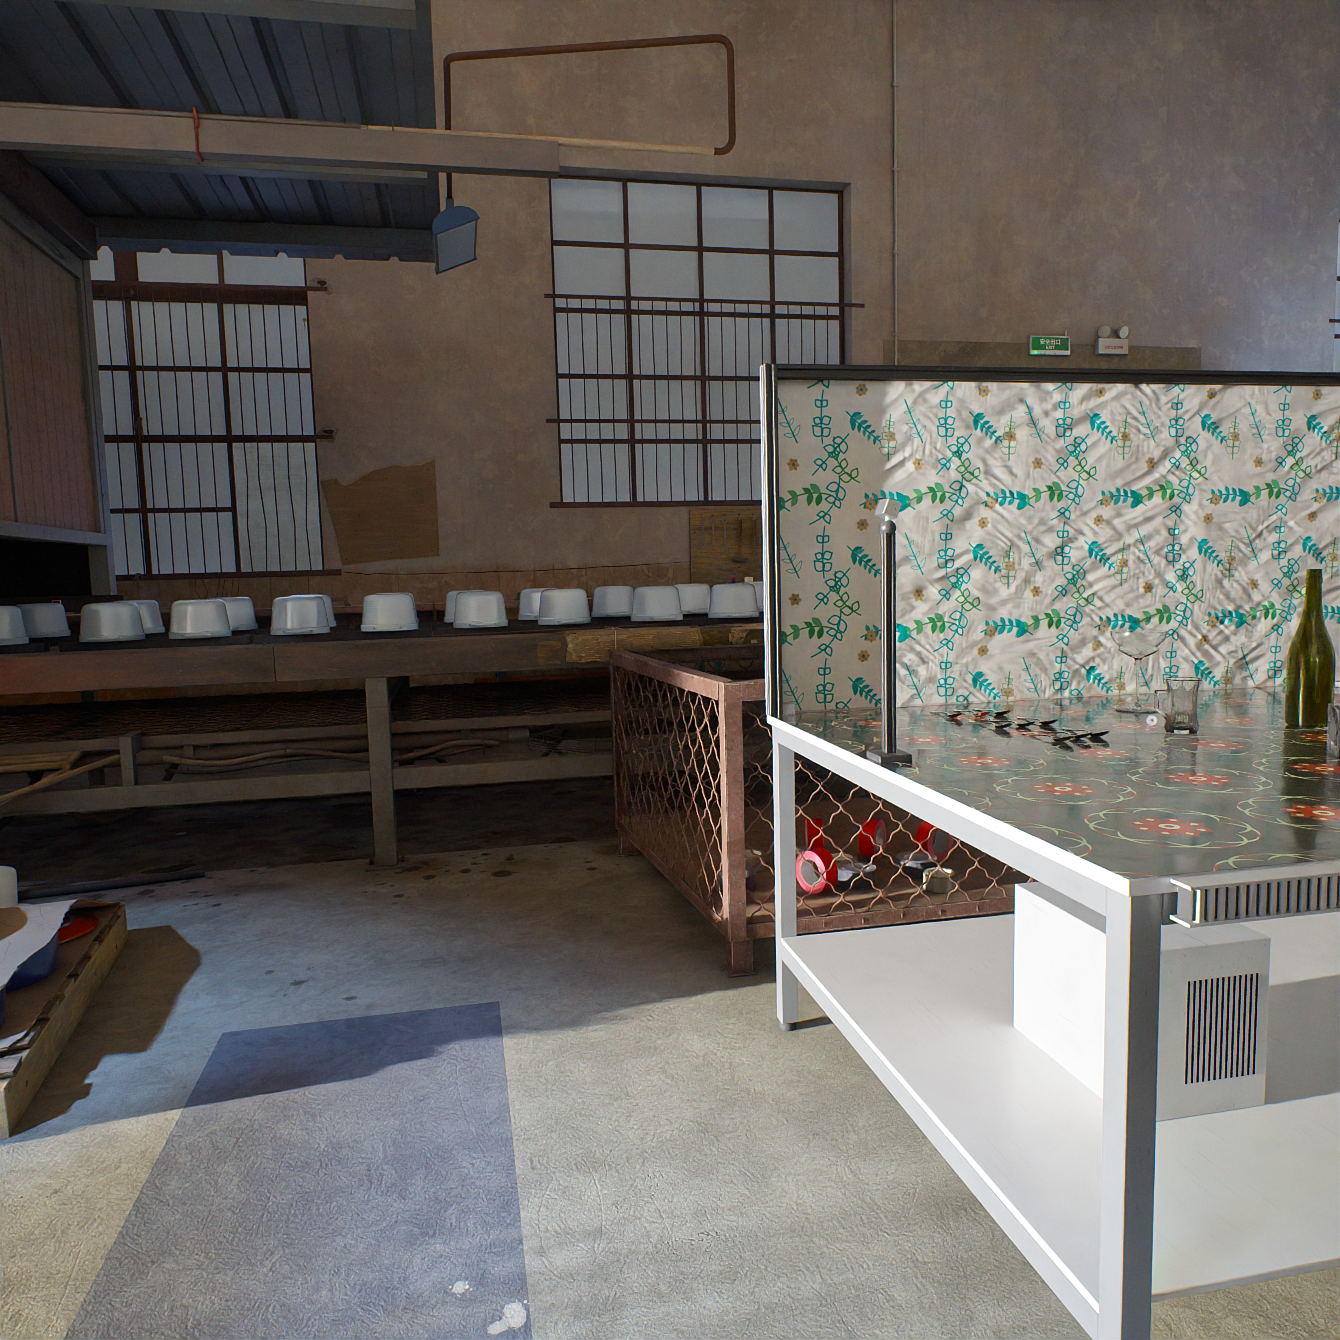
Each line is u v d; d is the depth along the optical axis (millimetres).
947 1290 1485
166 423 6678
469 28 6678
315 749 3810
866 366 2241
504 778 3825
